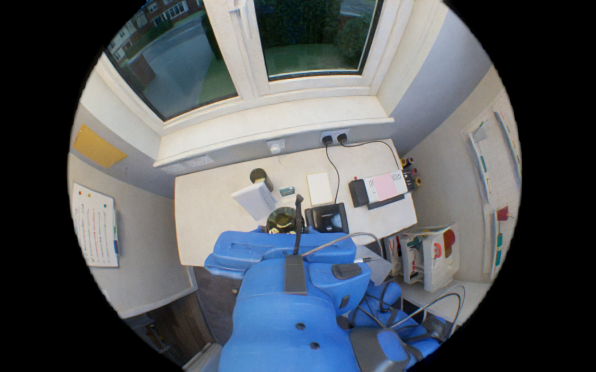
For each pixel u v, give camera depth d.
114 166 0.490
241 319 0.071
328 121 0.654
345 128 0.725
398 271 1.115
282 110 0.678
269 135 0.637
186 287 1.038
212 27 0.289
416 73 0.385
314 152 0.858
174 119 0.613
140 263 0.631
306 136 0.741
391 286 0.442
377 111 0.676
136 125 0.455
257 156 0.842
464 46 0.163
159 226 1.012
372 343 0.051
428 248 0.664
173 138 0.657
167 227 1.119
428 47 0.263
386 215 0.737
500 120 0.224
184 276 1.092
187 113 0.617
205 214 0.757
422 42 0.274
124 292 0.323
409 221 0.717
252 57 0.445
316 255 0.166
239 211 0.763
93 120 0.186
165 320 0.922
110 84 0.215
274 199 0.705
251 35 0.359
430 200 1.013
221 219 0.750
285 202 0.764
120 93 0.291
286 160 0.846
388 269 0.761
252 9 0.266
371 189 0.707
